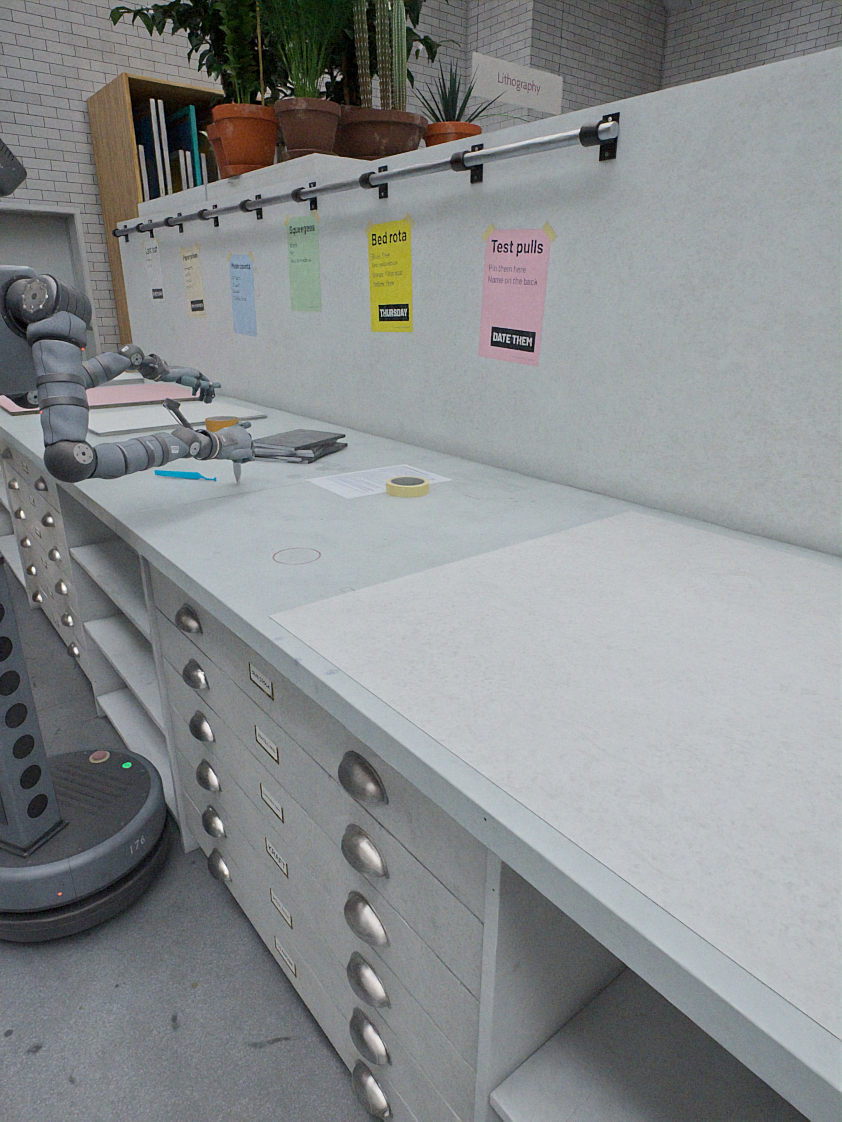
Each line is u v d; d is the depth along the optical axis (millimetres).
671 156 1295
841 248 1112
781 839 578
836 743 703
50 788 1496
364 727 757
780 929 496
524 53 8002
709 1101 797
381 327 2103
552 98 4881
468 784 643
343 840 944
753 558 1201
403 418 2116
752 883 534
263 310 2662
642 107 1318
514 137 1566
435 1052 908
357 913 965
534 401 1689
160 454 1323
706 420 1354
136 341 3902
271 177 2524
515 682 811
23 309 1182
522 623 957
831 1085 400
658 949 484
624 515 1433
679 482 1429
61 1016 1359
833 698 782
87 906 1487
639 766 667
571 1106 791
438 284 1866
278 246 2473
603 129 1323
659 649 889
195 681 1332
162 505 1487
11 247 6591
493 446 1835
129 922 1563
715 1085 813
